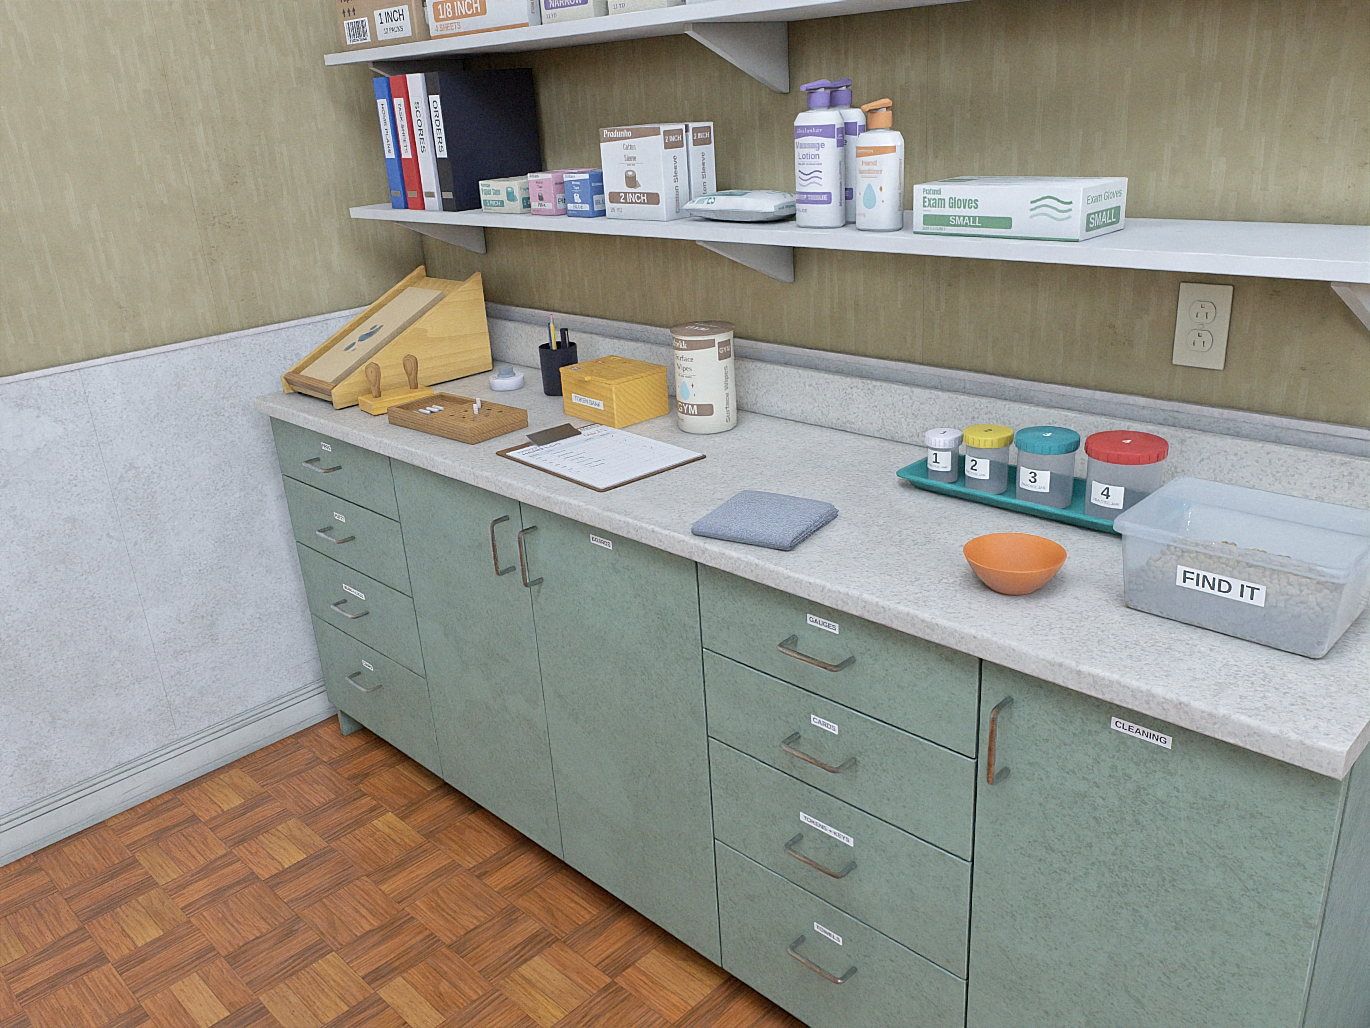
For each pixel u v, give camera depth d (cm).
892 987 154.8
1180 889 116.7
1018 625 123.1
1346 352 138.4
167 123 231.4
